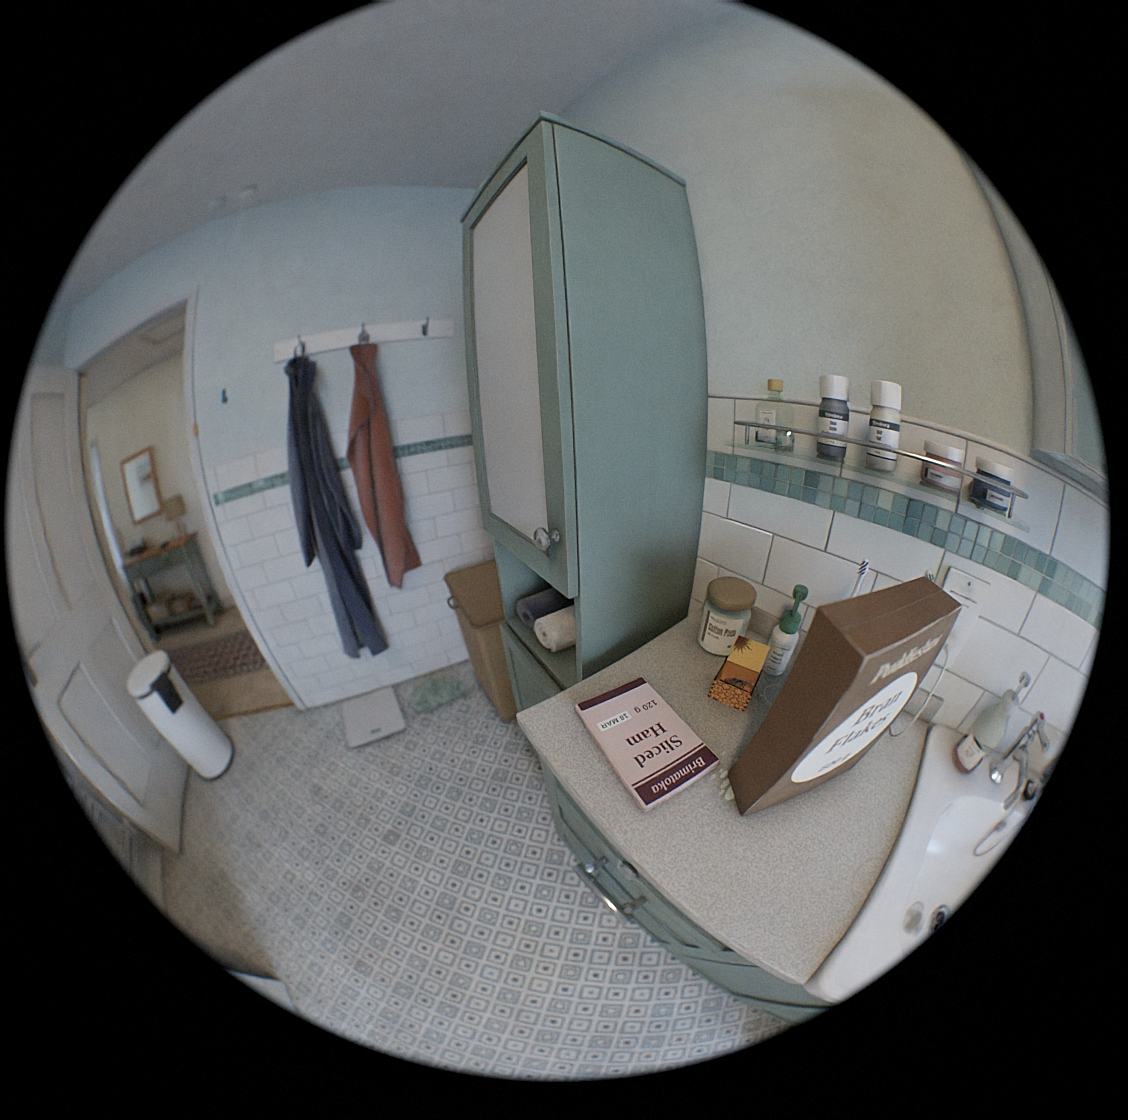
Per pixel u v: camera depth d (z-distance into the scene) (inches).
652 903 9.76
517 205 13.04
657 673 18.75
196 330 20.08
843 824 6.00
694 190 13.93
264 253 22.22
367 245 31.75
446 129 18.29
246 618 36.28
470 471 53.83
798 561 17.45
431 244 37.14
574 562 17.91
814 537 16.16
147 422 40.01
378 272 34.79
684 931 7.11
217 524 31.28
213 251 15.52
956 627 7.18
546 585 35.30
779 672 16.29
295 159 11.94
